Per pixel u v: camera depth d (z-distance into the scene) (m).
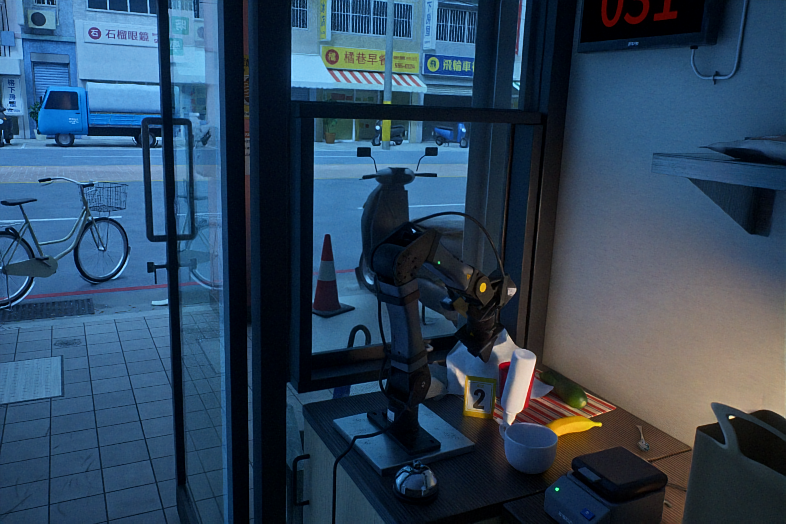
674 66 1.383
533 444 1.330
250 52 1.363
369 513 1.217
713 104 1.307
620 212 1.545
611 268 1.582
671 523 1.135
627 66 1.496
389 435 1.352
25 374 3.760
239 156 1.398
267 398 1.487
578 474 1.135
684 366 1.412
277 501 1.558
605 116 1.566
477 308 1.451
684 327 1.405
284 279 1.442
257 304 1.452
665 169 1.129
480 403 1.492
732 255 1.292
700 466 0.918
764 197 1.221
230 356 1.490
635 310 1.524
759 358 1.255
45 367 3.866
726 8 1.267
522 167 1.702
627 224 1.528
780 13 1.174
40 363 3.920
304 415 1.517
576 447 1.379
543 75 1.665
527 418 1.496
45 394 3.522
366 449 1.304
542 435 1.319
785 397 1.215
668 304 1.438
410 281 1.263
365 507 1.233
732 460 0.873
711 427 0.937
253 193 1.418
